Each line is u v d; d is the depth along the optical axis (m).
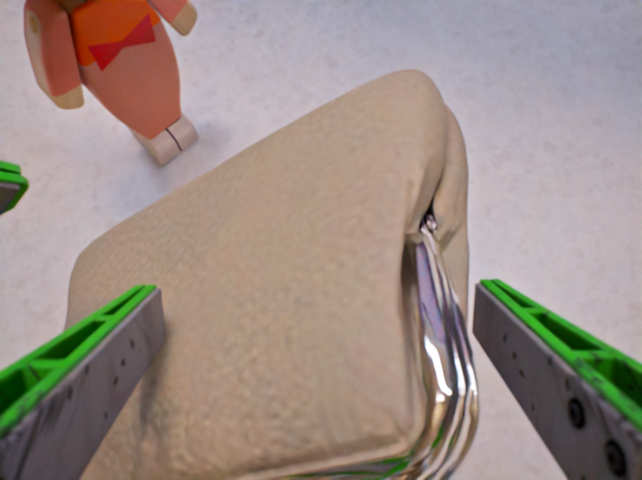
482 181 0.203
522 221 0.197
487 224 0.197
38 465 0.053
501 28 0.231
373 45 0.226
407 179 0.086
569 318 0.184
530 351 0.071
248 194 0.106
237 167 0.112
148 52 0.158
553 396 0.064
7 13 0.227
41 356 0.066
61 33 0.133
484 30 0.230
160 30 0.155
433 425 0.071
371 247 0.082
